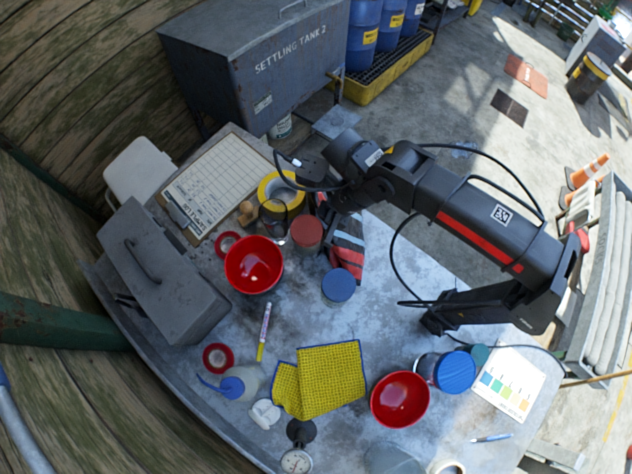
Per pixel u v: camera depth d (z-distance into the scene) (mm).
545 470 409
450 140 1959
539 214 249
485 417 541
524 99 2238
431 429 539
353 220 661
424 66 2296
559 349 1396
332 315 642
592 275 990
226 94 1060
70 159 1063
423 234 1683
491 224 268
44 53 646
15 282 368
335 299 541
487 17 2950
